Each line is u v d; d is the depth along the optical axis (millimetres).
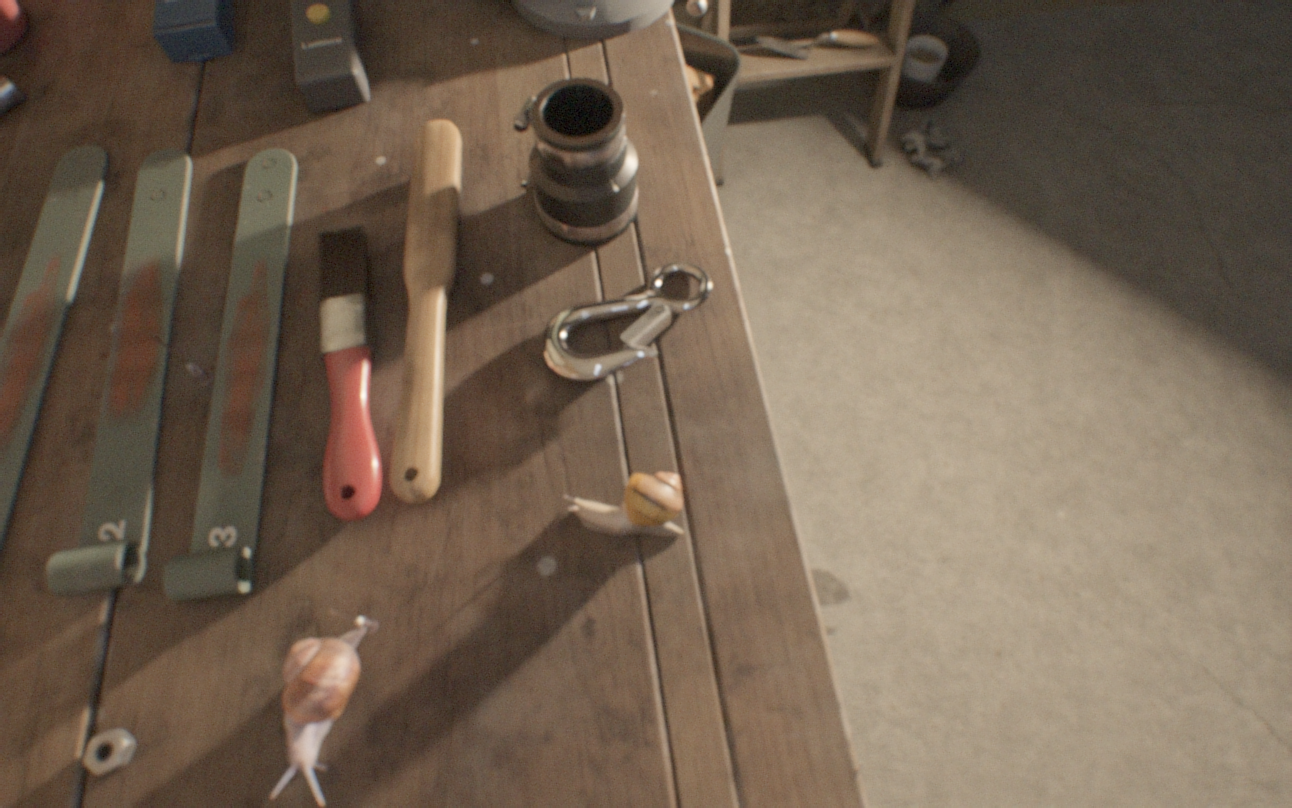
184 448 411
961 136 1657
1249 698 1164
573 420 418
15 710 352
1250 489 1318
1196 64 1801
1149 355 1440
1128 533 1283
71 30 566
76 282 460
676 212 484
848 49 1481
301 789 336
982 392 1406
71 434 415
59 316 446
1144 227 1580
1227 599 1233
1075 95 1756
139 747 344
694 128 518
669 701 352
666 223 480
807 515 1300
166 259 464
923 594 1238
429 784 337
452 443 412
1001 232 1575
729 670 358
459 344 440
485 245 473
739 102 1750
